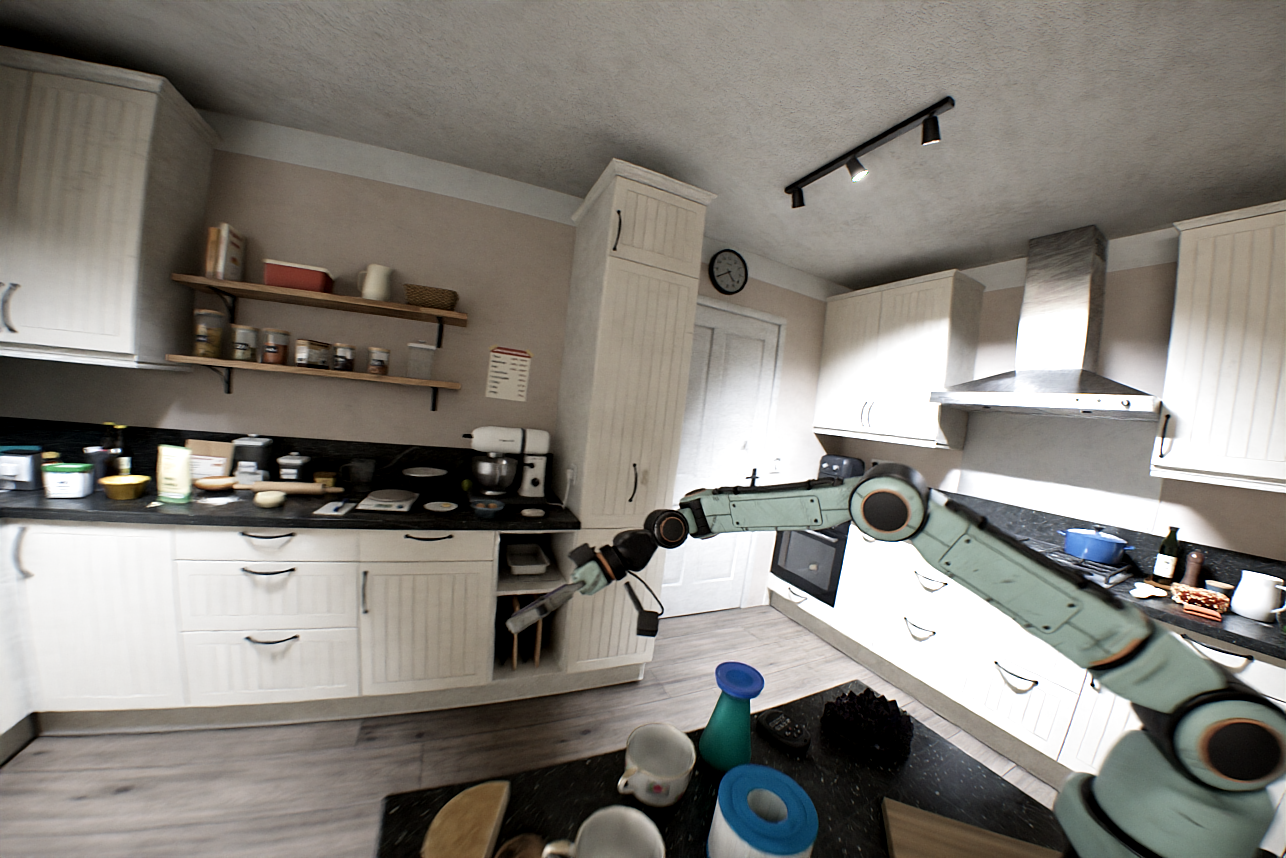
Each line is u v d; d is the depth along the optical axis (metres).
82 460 1.403
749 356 2.678
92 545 1.051
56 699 1.030
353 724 1.449
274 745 1.278
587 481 1.684
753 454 2.780
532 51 1.158
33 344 1.091
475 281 1.971
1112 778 0.252
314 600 1.333
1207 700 0.209
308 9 1.003
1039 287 1.757
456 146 1.707
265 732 1.322
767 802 0.406
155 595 1.133
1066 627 0.267
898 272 2.516
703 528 0.489
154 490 1.296
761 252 2.560
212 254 1.392
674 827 0.425
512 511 1.701
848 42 0.988
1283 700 0.822
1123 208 1.397
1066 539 1.609
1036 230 1.708
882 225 1.964
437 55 1.186
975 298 2.164
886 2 0.854
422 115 1.496
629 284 1.655
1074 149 1.172
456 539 1.506
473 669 1.584
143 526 1.106
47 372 1.332
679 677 2.036
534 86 1.314
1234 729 0.193
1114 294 1.626
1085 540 1.514
